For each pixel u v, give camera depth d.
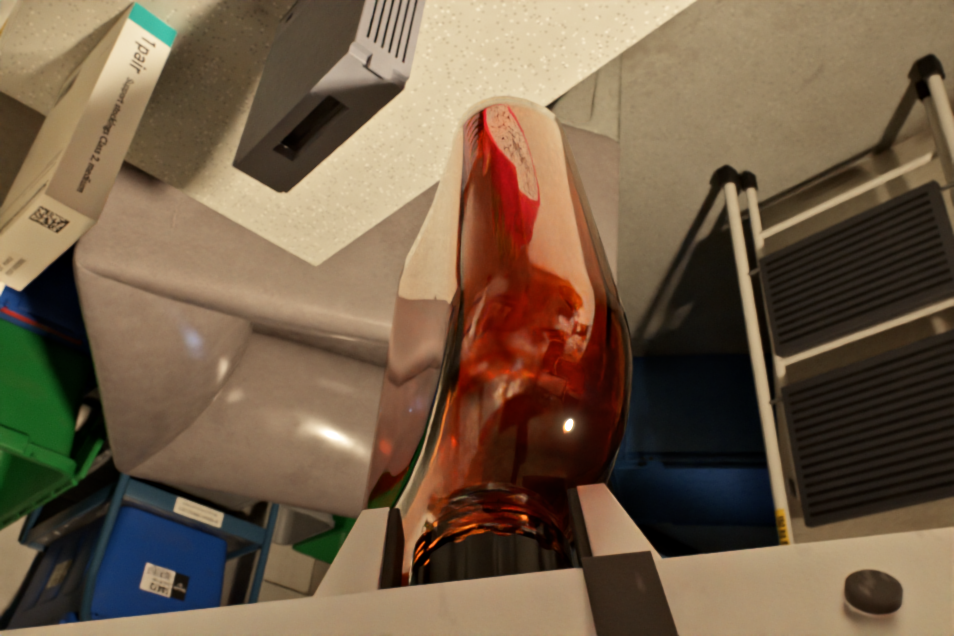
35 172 0.490
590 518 0.169
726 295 2.226
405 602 0.112
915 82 1.640
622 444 2.366
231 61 0.547
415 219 1.237
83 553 2.172
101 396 1.408
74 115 0.484
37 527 2.423
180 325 1.295
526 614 0.108
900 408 1.436
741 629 0.101
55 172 0.448
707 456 2.295
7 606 2.444
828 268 1.610
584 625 0.105
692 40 1.617
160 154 0.623
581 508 0.174
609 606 0.106
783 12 1.549
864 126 1.737
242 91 0.566
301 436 1.639
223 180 0.639
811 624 0.101
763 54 1.625
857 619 0.100
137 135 0.610
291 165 0.431
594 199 1.341
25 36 0.548
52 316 2.098
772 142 1.796
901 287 1.496
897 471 1.413
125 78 0.495
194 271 1.122
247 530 2.225
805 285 1.635
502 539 0.166
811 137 1.775
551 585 0.112
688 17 1.578
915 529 1.410
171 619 0.115
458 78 0.539
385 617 0.110
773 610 0.103
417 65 0.534
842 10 1.534
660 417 2.384
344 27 0.391
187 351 1.355
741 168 1.864
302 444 1.640
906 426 1.422
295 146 0.428
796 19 1.558
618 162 1.400
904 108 1.691
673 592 0.108
